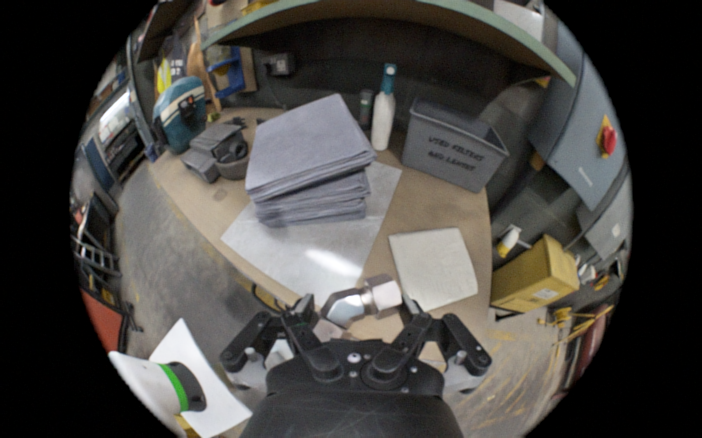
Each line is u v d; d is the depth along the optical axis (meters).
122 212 1.202
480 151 0.312
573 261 0.352
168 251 1.064
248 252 0.278
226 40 0.295
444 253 0.288
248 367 0.054
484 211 0.365
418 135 0.360
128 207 1.290
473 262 0.284
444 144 0.346
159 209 1.347
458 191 0.400
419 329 0.081
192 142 0.379
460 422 0.376
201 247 1.157
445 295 0.243
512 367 0.568
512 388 0.417
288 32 0.386
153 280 0.841
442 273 0.266
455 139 0.324
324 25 0.347
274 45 0.438
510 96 0.285
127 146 1.397
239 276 1.067
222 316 0.864
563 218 0.373
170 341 0.184
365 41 0.365
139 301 0.633
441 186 0.406
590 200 0.150
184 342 0.202
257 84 0.610
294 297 0.242
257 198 0.230
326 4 0.176
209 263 1.086
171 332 0.202
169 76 0.560
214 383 0.164
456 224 0.338
